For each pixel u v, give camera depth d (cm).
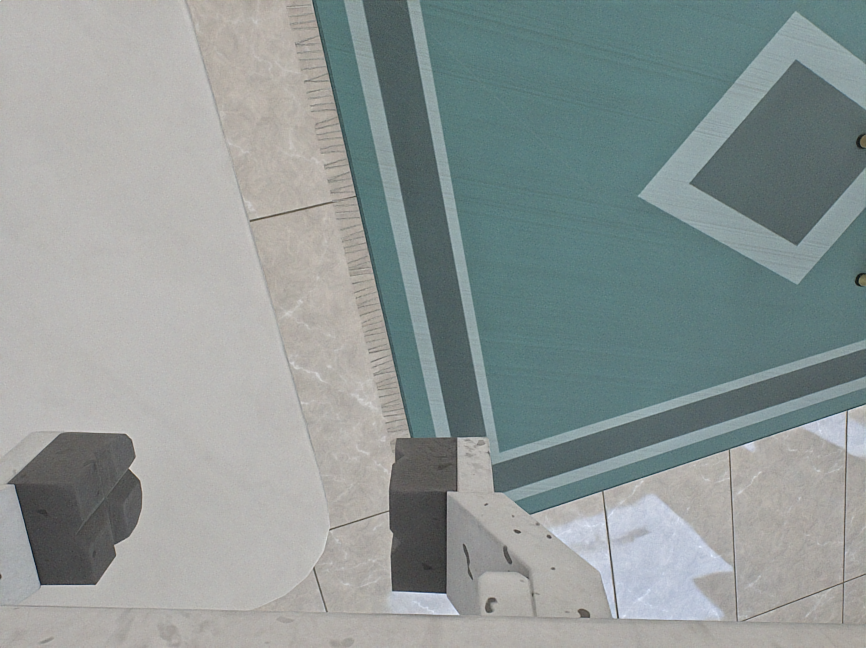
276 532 43.6
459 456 10.1
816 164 133.2
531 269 124.5
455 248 119.7
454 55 110.3
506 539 8.2
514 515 8.7
